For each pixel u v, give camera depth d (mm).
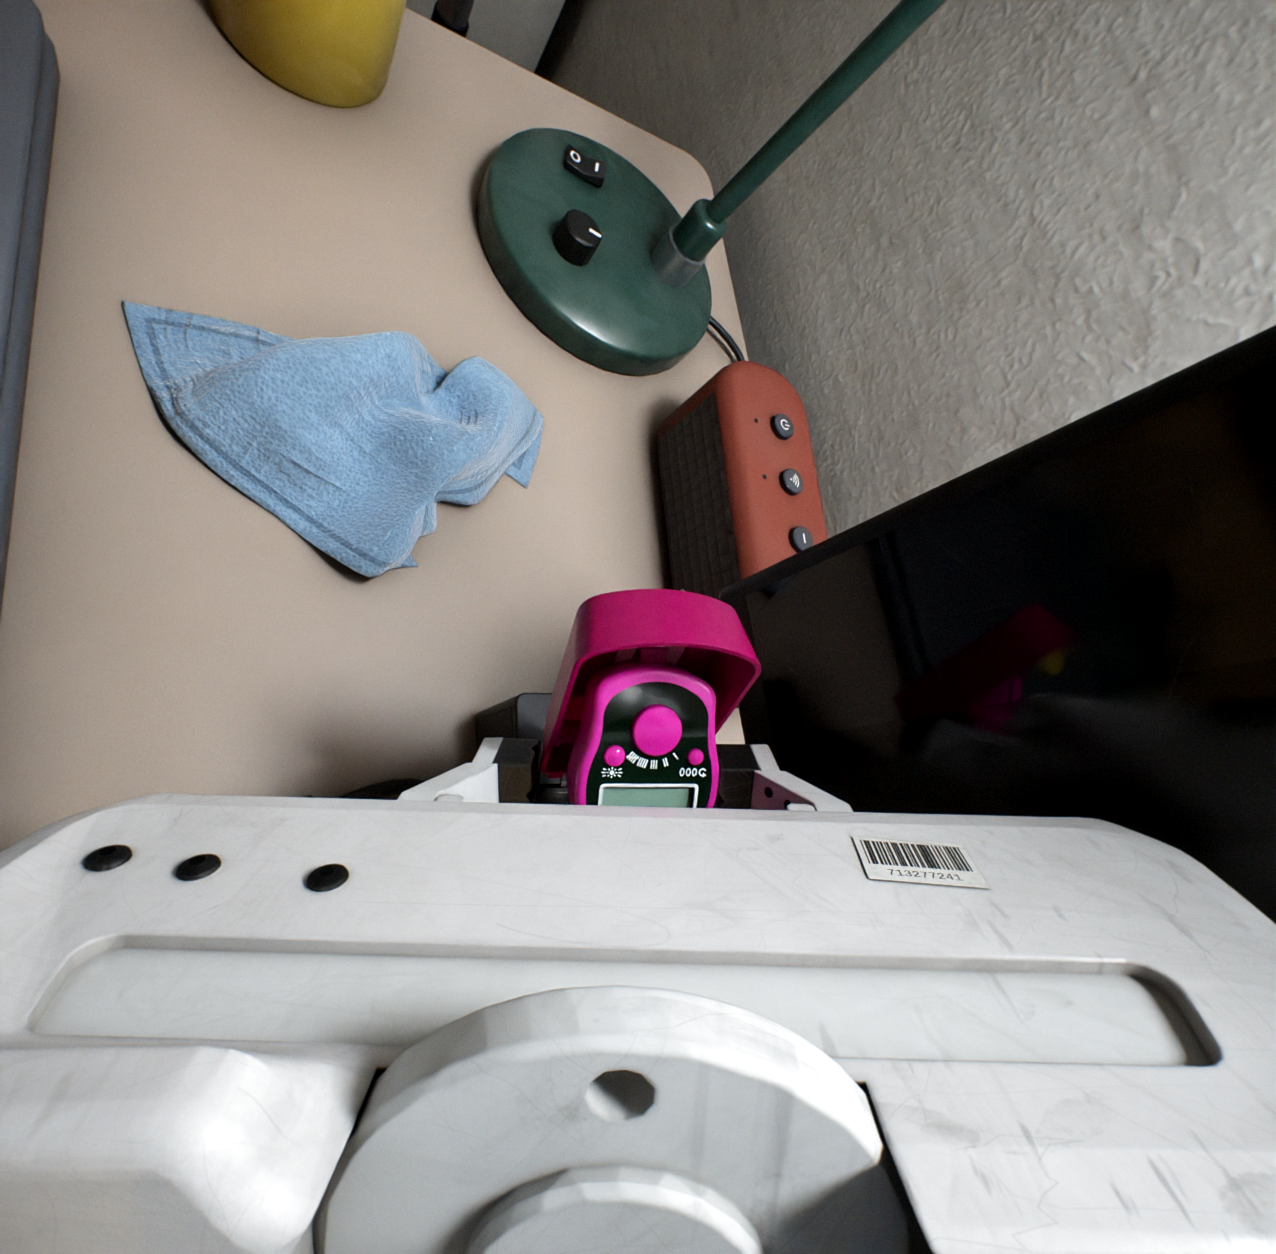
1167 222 270
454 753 257
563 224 319
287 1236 56
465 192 336
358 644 249
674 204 429
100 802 196
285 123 290
